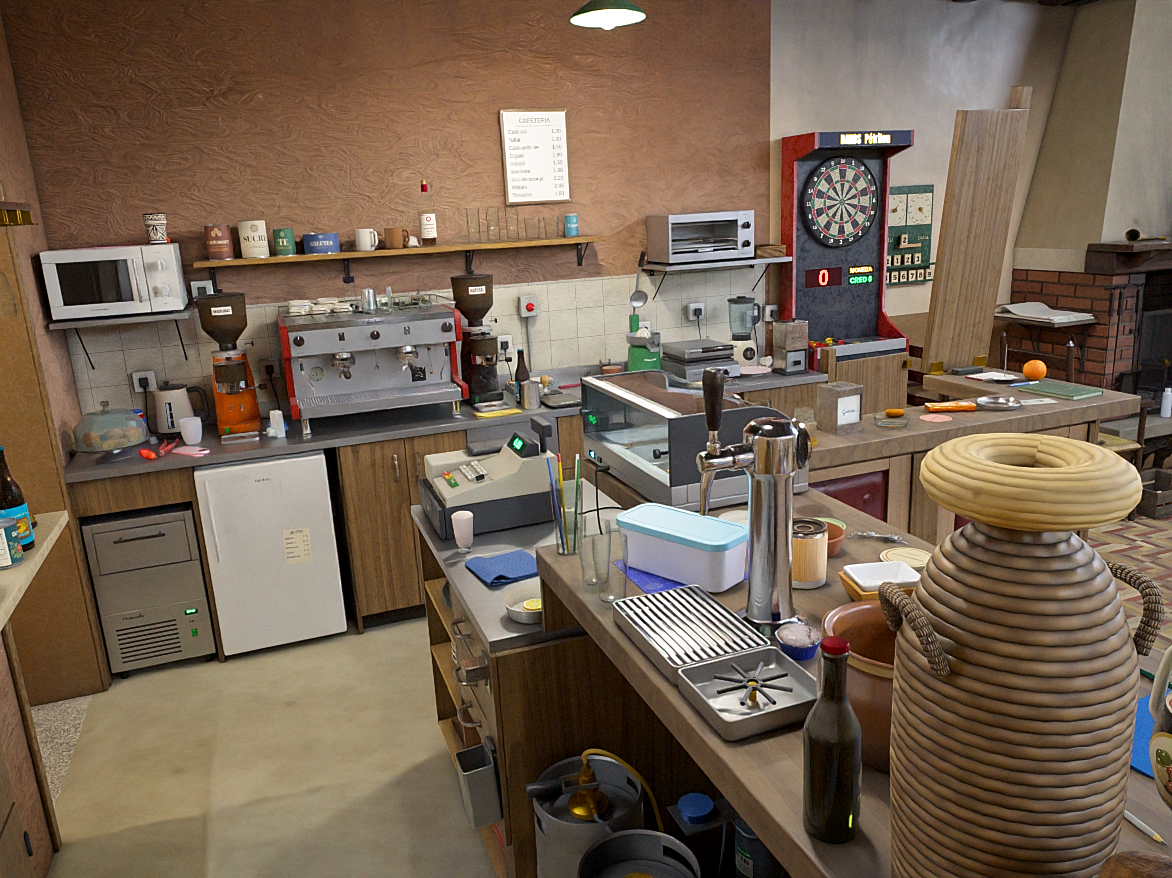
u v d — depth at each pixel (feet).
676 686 4.223
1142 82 16.004
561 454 13.013
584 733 6.522
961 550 2.451
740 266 15.632
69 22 11.376
